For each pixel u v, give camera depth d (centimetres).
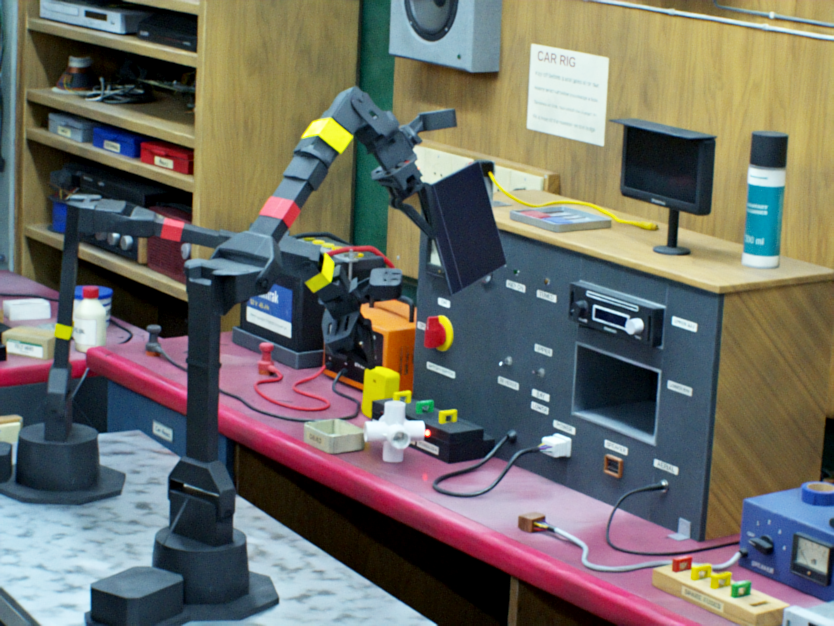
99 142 466.2
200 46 424.2
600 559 308.1
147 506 338.9
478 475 344.2
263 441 362.2
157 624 288.4
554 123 394.8
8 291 474.9
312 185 302.4
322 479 348.7
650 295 320.6
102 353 406.9
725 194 361.2
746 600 286.6
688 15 363.3
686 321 314.8
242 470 380.6
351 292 341.8
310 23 436.0
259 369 397.0
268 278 294.9
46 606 294.8
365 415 373.1
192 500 298.5
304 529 390.7
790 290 317.2
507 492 336.4
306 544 325.5
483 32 402.4
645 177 328.1
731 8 354.9
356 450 353.8
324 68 440.1
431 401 359.4
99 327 426.2
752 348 315.1
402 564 405.0
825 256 344.2
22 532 323.7
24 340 420.7
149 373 394.5
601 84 383.5
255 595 301.0
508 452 351.2
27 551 315.8
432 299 363.9
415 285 437.5
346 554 397.2
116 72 495.5
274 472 384.5
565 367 337.8
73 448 340.4
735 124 357.7
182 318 510.5
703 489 315.2
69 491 340.9
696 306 312.9
